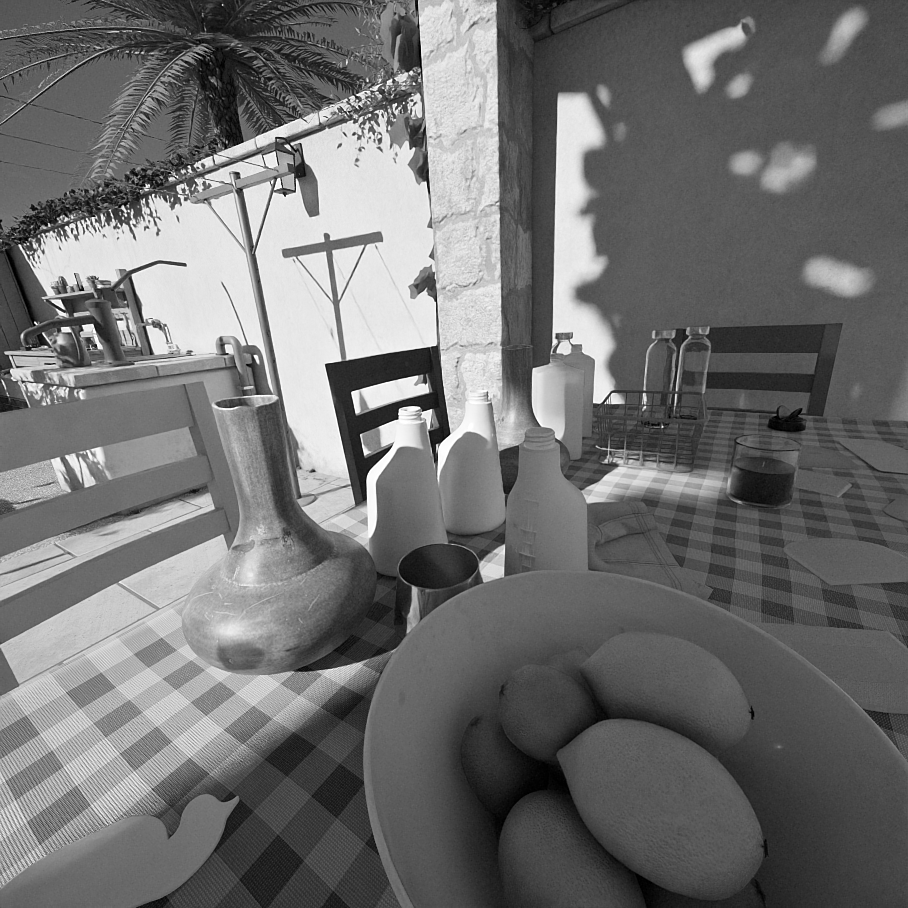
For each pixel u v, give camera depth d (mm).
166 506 2688
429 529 509
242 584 363
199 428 816
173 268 3325
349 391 1056
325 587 371
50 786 314
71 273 4276
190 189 2938
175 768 319
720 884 170
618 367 1793
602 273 1722
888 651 380
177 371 2719
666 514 636
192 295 3298
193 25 6026
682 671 225
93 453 2541
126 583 1912
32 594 629
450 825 243
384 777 223
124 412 730
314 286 2589
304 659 358
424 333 2262
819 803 227
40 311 4985
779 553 529
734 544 552
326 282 2528
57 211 3769
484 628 334
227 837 275
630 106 1524
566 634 344
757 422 1044
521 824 215
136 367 2541
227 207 2794
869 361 1389
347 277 2431
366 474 1111
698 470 787
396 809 220
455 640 319
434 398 1333
